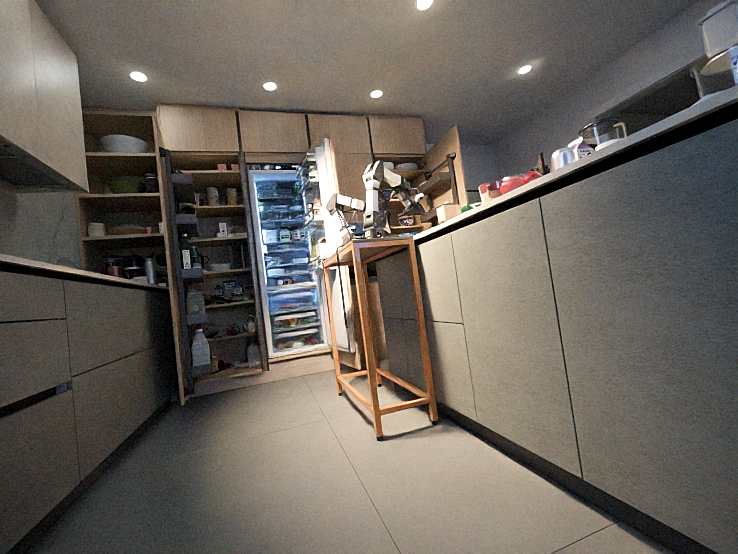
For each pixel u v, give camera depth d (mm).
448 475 1134
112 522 1113
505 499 976
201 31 2113
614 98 2975
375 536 895
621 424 750
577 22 2455
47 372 1105
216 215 3251
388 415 1749
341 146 3195
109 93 2568
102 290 1548
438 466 1198
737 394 557
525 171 4046
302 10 2055
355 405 1974
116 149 2777
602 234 745
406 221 3686
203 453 1571
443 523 911
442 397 1537
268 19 2088
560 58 2851
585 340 813
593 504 909
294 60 2471
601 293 762
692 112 564
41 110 1693
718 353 575
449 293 1382
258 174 3011
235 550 910
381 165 1772
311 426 1734
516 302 1021
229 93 2751
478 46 2574
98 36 2053
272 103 2962
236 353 3266
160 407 2325
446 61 2701
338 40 2333
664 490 680
